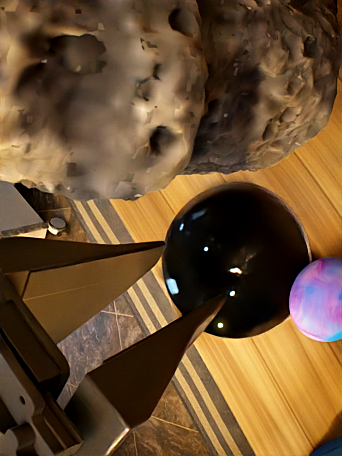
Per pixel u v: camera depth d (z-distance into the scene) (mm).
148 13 70
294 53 95
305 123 112
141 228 263
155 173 78
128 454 1530
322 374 165
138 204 263
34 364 110
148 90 71
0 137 69
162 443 1359
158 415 1370
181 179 233
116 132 74
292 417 178
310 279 144
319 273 142
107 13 69
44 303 157
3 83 64
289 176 177
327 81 104
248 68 94
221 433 1125
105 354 1595
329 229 162
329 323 133
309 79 101
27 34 63
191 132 75
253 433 198
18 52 62
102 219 1516
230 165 121
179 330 133
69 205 1671
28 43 64
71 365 1808
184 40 70
